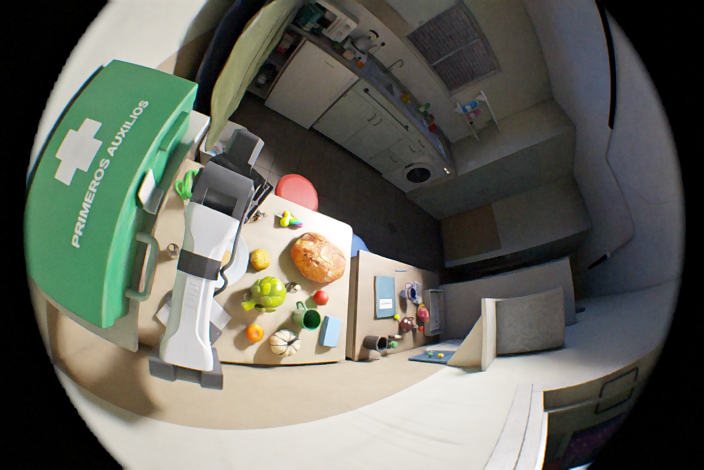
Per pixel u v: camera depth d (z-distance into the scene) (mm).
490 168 2242
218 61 387
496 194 2751
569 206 1866
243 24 347
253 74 748
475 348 611
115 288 93
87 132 56
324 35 1183
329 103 1674
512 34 989
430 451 166
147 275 146
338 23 1068
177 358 126
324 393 428
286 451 163
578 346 343
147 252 169
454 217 3487
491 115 2073
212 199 197
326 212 1917
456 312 1398
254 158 288
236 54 348
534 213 2340
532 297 609
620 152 502
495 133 2139
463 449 149
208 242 182
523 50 1097
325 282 788
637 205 402
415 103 2142
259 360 553
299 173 1812
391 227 2593
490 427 183
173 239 472
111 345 181
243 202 217
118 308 96
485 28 1066
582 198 1686
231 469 85
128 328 117
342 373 626
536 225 2278
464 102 2005
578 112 986
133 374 158
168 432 88
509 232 2617
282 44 1270
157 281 402
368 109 1721
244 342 543
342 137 2071
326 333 736
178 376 149
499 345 640
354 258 1051
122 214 101
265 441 176
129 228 122
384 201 2649
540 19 562
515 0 597
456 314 1392
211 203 199
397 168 2495
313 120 1863
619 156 535
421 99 2082
